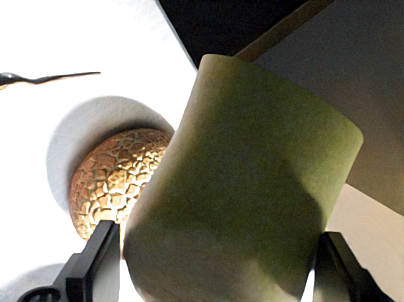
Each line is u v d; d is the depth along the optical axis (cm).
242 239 14.2
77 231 33.6
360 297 12.3
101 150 32.0
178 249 14.3
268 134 14.3
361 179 24.5
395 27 35.0
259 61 42.8
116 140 32.4
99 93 33.0
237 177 14.4
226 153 14.5
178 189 15.0
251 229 14.2
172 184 15.2
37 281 36.3
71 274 12.5
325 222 16.0
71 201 32.8
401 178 23.2
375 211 23.9
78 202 32.1
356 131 15.6
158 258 14.4
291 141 14.4
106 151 31.9
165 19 33.0
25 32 29.9
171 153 16.0
